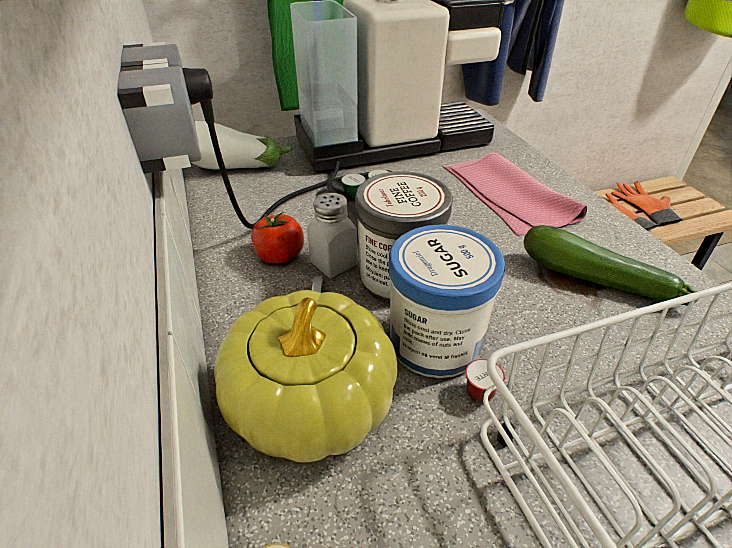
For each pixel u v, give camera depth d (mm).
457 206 733
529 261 632
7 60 170
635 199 1588
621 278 568
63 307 170
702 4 1253
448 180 793
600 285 597
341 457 423
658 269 562
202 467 325
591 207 733
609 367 500
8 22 180
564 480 295
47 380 145
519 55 1141
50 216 178
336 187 756
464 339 449
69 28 274
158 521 229
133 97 388
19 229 149
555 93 1368
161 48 475
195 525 260
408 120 796
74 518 142
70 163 218
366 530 377
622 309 565
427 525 380
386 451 427
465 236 470
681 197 1634
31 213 161
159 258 382
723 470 416
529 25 1093
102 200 261
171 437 265
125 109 392
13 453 117
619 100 1463
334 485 404
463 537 373
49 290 162
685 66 1468
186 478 264
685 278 608
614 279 571
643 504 370
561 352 515
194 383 377
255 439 370
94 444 170
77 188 220
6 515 109
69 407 156
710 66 1502
